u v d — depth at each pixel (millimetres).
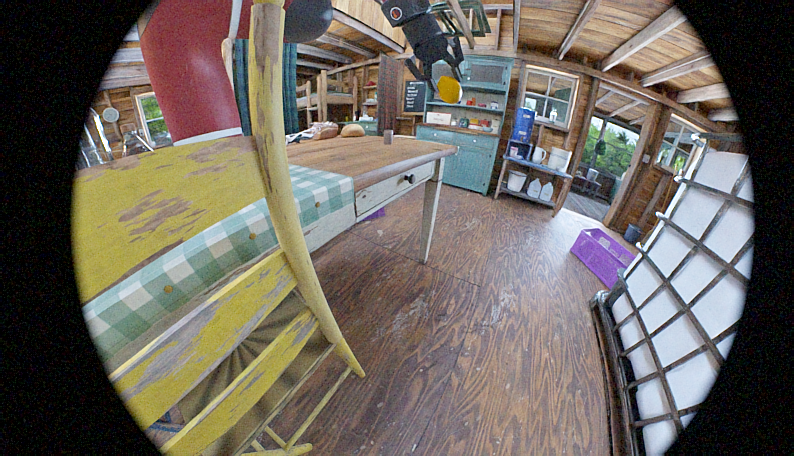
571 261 1228
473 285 1023
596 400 356
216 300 90
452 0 908
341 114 3526
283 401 188
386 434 370
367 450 314
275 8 54
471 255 1268
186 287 93
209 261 116
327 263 1084
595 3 396
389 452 316
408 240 1376
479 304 902
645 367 270
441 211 1841
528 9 837
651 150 1169
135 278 53
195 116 137
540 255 1295
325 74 2213
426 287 997
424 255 1122
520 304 891
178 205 57
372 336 715
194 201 67
